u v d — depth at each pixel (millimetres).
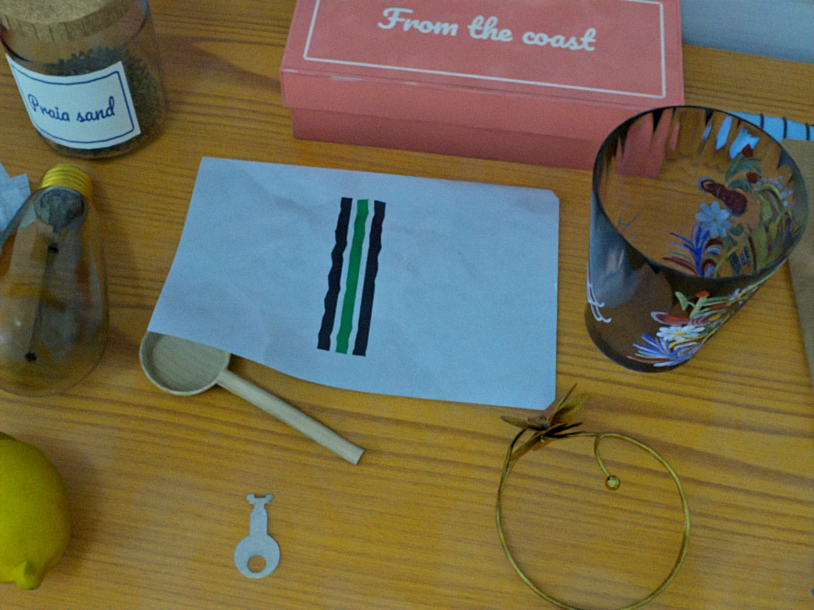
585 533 458
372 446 477
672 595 444
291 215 544
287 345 495
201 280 512
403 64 529
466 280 525
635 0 560
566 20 550
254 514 456
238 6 627
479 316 514
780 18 617
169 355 493
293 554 449
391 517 459
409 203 550
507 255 534
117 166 559
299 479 467
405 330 509
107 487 462
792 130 566
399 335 507
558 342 509
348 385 490
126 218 541
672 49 541
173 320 480
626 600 442
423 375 495
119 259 527
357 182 556
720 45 642
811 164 555
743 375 502
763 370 504
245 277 520
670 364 492
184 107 583
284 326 503
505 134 549
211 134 573
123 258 528
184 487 463
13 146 565
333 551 450
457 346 505
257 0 631
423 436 480
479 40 540
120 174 556
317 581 443
